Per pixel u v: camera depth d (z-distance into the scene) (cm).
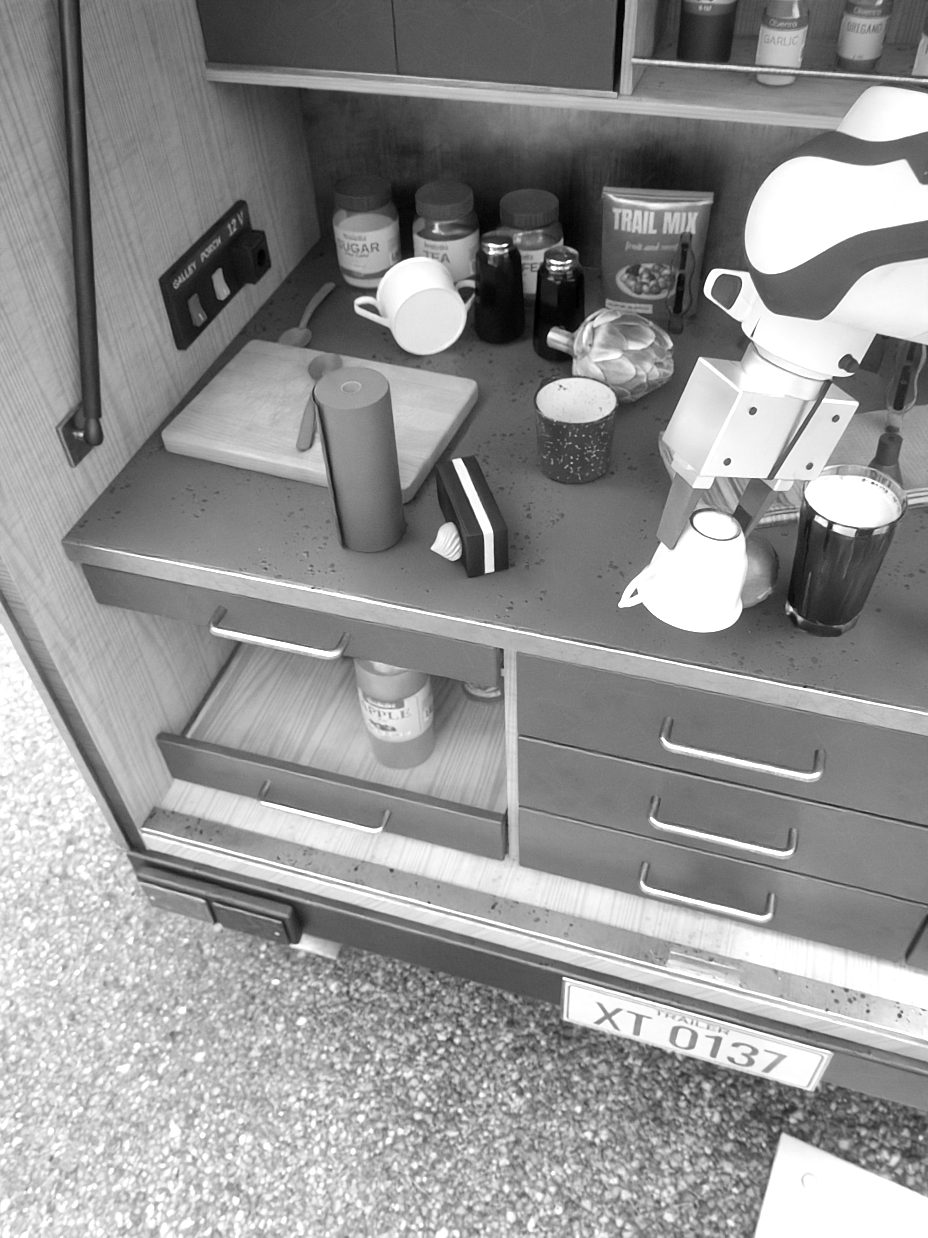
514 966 126.4
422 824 127.9
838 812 102.0
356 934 133.7
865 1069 117.9
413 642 103.0
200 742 132.3
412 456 110.8
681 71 108.9
